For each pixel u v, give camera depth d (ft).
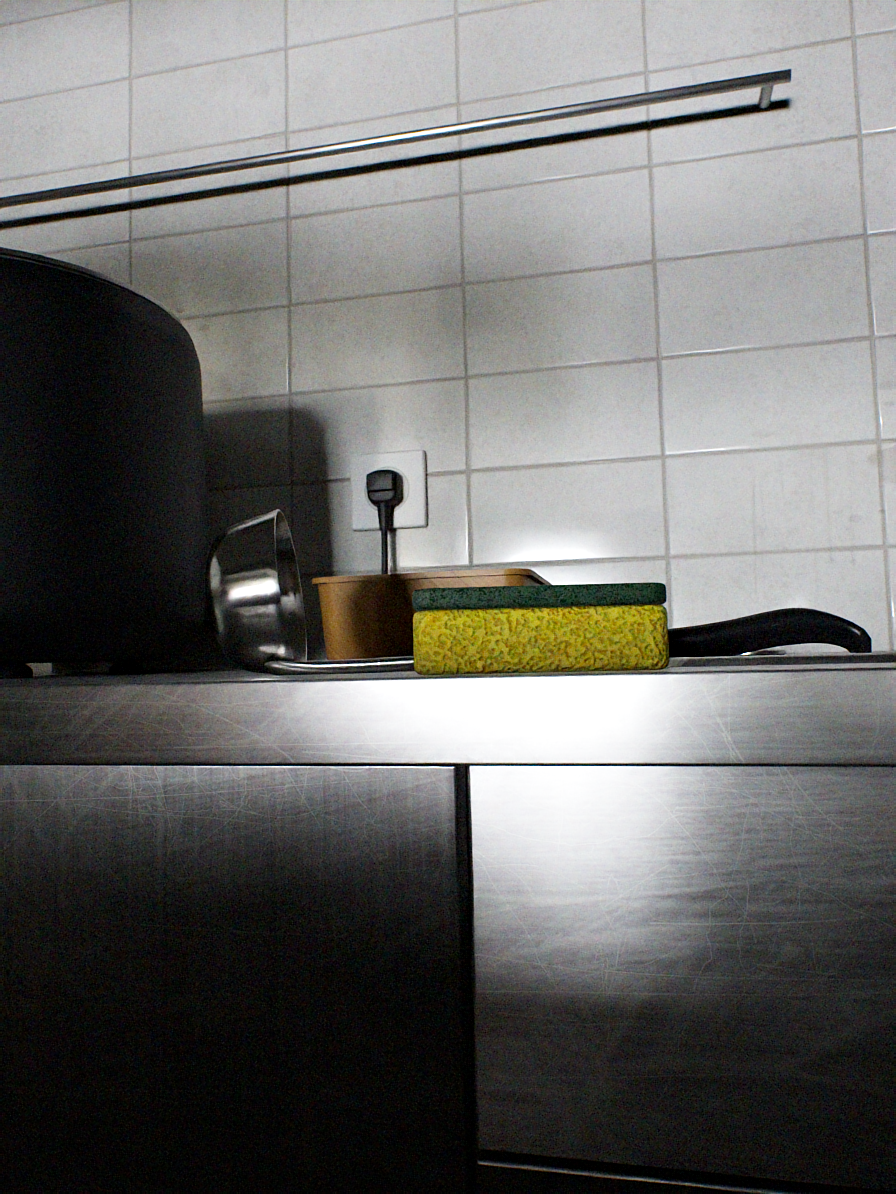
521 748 0.942
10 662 2.021
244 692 1.018
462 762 0.956
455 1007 1.069
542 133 3.093
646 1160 1.009
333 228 3.247
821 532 2.795
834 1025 0.975
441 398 3.108
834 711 0.876
